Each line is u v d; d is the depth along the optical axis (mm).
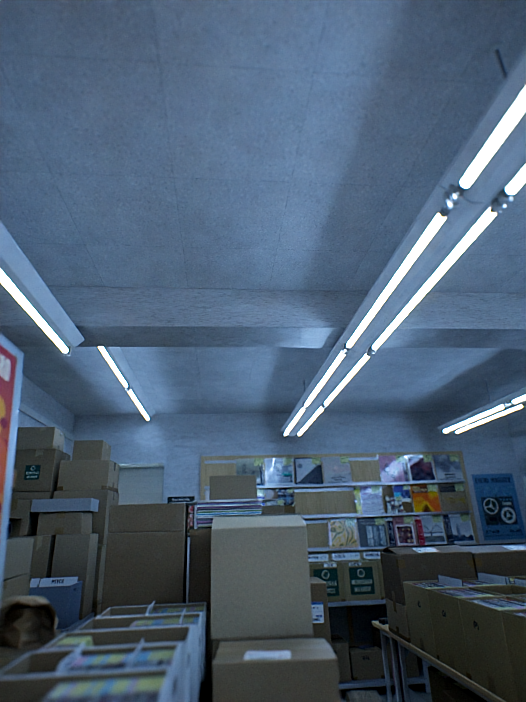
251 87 1363
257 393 4520
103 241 2063
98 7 1140
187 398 4608
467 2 1158
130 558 1974
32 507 2539
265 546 1588
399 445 5316
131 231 2001
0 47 1225
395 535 4889
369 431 5346
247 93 1382
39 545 2490
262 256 2222
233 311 2459
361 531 4879
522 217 2000
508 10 1179
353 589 4182
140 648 1074
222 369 3796
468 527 4998
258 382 4174
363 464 5168
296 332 2522
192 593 2007
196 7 1148
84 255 2163
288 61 1290
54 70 1292
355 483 5039
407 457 5234
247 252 2185
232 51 1258
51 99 1378
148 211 1879
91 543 2562
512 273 2458
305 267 2330
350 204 1880
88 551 2504
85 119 1449
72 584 2350
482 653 1931
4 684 875
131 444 5040
